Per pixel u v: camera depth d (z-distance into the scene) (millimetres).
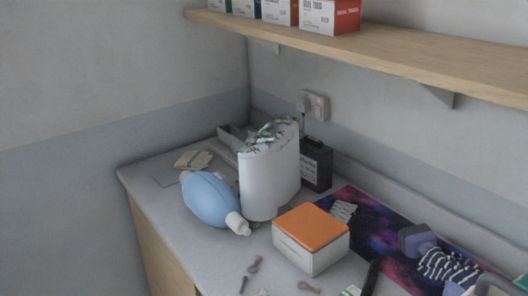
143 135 1514
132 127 1477
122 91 1410
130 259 1671
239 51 1632
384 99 1126
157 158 1537
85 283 1587
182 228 1151
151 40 1408
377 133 1186
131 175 1432
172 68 1489
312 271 947
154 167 1476
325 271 977
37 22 1193
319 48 885
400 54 776
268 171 1085
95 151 1428
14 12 1152
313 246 931
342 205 1210
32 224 1388
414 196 1111
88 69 1320
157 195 1309
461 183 998
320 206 1212
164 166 1479
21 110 1248
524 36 784
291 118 1213
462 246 1026
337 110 1303
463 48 795
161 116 1530
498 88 588
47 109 1290
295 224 1006
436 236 969
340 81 1252
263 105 1679
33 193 1354
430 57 748
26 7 1164
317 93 1352
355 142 1276
